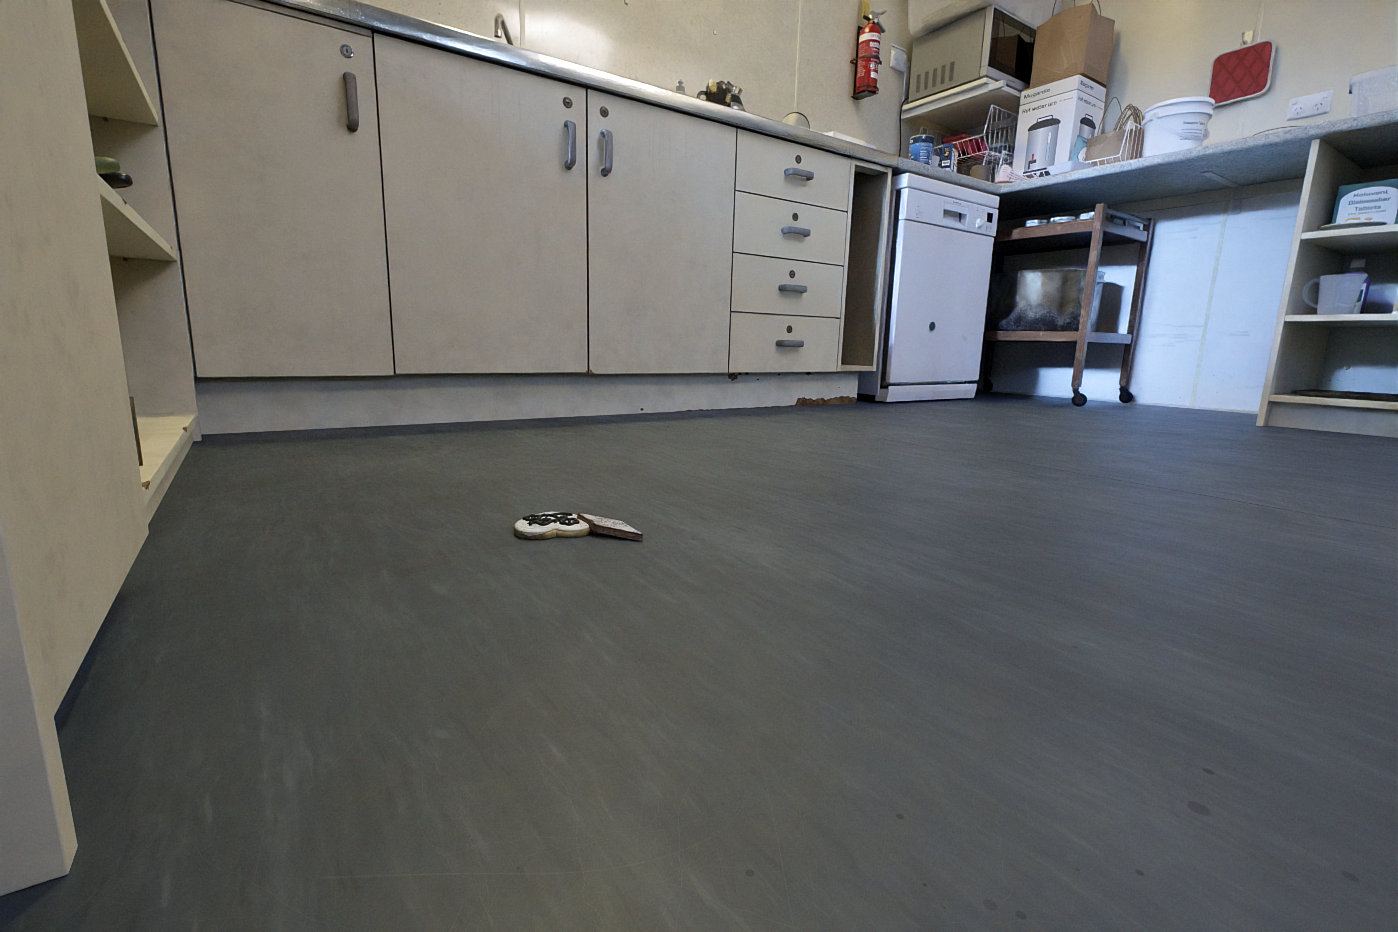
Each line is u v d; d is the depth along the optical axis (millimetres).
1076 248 2916
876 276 2382
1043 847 291
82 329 410
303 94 1309
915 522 823
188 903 251
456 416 1639
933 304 2516
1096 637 506
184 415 1202
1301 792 332
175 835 285
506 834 290
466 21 1962
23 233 319
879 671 444
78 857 272
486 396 1673
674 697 405
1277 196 2373
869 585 603
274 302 1342
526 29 2062
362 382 1504
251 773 326
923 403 2544
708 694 410
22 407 293
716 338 1998
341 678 417
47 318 342
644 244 1802
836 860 281
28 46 359
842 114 2874
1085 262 2936
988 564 670
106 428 445
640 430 1586
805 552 693
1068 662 464
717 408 2107
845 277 2267
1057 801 321
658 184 1794
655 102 1730
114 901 251
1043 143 2770
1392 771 351
